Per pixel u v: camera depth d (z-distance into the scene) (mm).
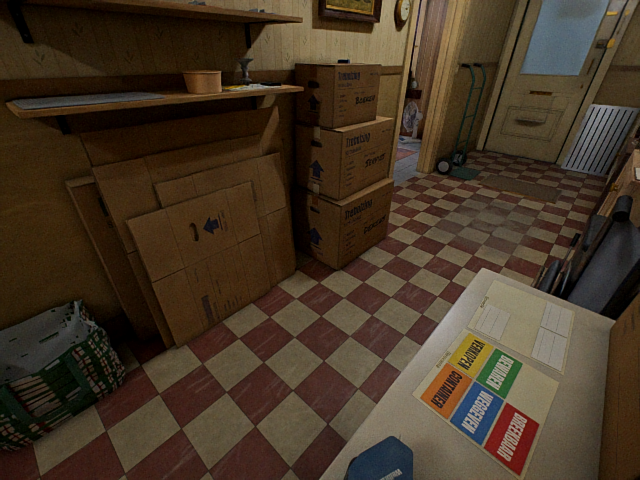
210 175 1346
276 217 1701
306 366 1381
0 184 986
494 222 2591
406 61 2388
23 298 1147
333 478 406
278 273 1844
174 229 1282
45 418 1055
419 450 436
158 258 1265
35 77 954
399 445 389
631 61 3217
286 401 1242
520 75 3901
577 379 535
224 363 1390
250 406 1223
